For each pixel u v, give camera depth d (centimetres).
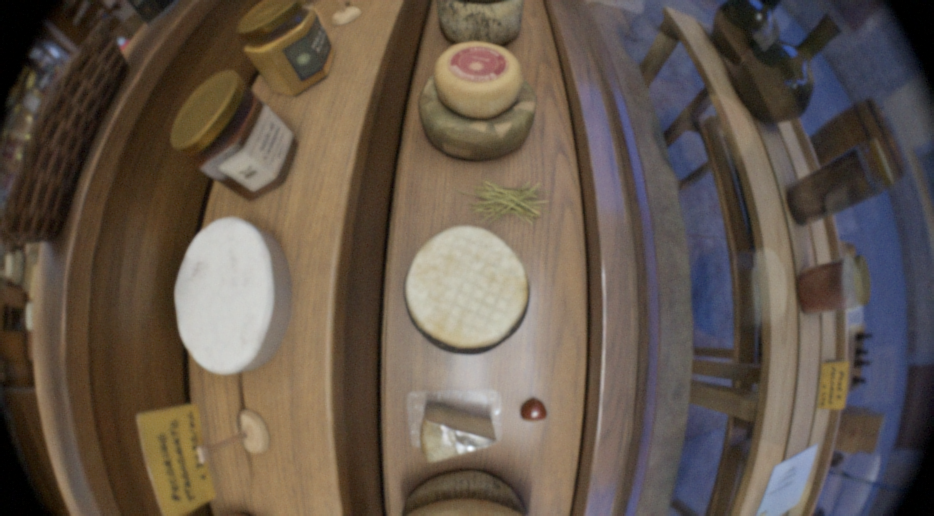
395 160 41.0
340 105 23.5
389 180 35.8
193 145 12.6
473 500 21.4
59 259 6.4
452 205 36.3
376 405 31.2
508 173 37.1
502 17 35.3
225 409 18.0
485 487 25.1
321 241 20.9
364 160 24.7
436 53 42.0
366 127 24.1
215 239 17.8
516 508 23.9
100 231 9.6
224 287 17.1
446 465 30.0
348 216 22.3
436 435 24.3
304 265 20.5
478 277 23.5
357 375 26.1
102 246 9.9
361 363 27.4
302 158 22.4
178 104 15.5
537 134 38.4
